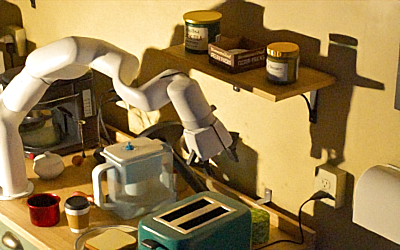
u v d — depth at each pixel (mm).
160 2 2773
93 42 2467
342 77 2311
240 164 2757
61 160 2919
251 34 2513
